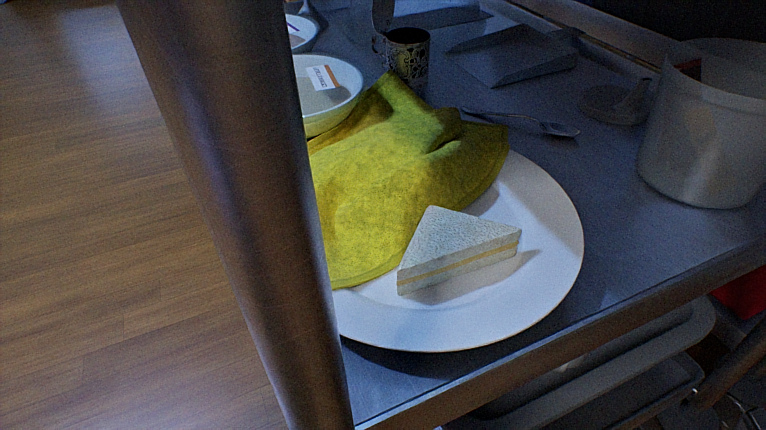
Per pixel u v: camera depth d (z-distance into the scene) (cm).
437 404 24.9
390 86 51.8
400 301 31.1
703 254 35.0
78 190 128.6
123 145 146.0
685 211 38.7
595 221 38.0
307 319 11.2
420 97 55.1
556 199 37.0
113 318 95.3
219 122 7.2
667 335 50.8
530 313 28.5
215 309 96.7
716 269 31.7
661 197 40.2
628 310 29.0
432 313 29.4
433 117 41.9
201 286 101.5
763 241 32.9
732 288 73.1
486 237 31.7
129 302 98.4
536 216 36.2
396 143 37.9
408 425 25.0
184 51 6.4
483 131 48.5
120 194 126.9
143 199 125.1
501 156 41.5
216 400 81.5
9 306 98.1
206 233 114.4
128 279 103.4
